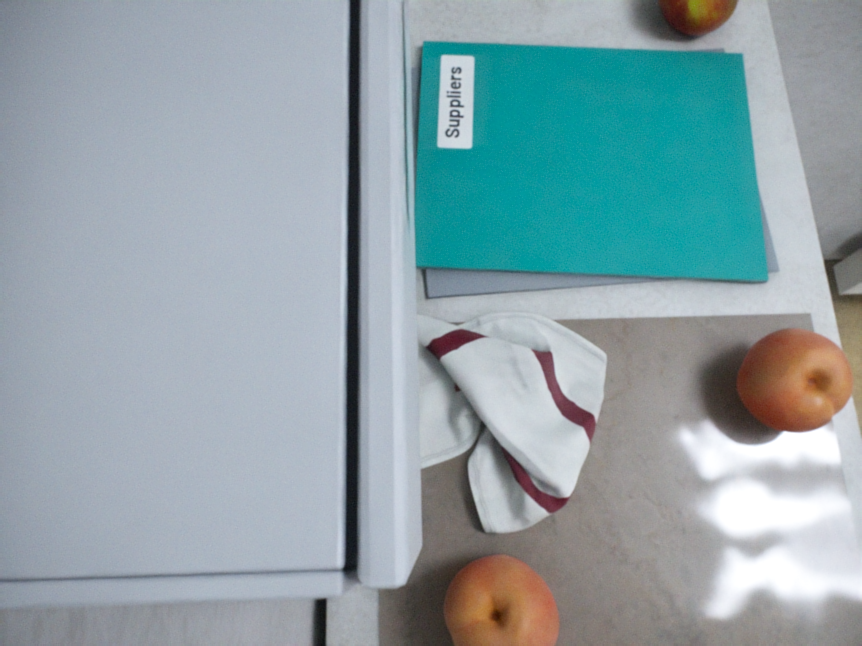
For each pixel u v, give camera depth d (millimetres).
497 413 547
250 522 108
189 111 131
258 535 108
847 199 1337
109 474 110
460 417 557
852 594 534
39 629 161
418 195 623
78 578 106
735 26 697
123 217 124
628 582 535
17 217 124
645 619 528
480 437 562
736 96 658
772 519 551
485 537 545
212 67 134
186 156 128
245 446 112
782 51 913
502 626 458
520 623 453
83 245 122
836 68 950
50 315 118
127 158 128
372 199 127
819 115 1059
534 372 553
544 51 671
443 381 576
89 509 109
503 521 539
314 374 115
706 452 566
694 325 599
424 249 607
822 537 547
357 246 475
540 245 609
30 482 110
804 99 1017
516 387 555
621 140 642
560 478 532
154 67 134
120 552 107
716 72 666
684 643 523
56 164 127
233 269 121
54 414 113
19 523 108
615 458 564
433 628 524
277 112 131
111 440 112
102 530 108
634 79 663
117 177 126
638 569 538
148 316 118
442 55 669
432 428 568
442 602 530
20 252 122
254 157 128
